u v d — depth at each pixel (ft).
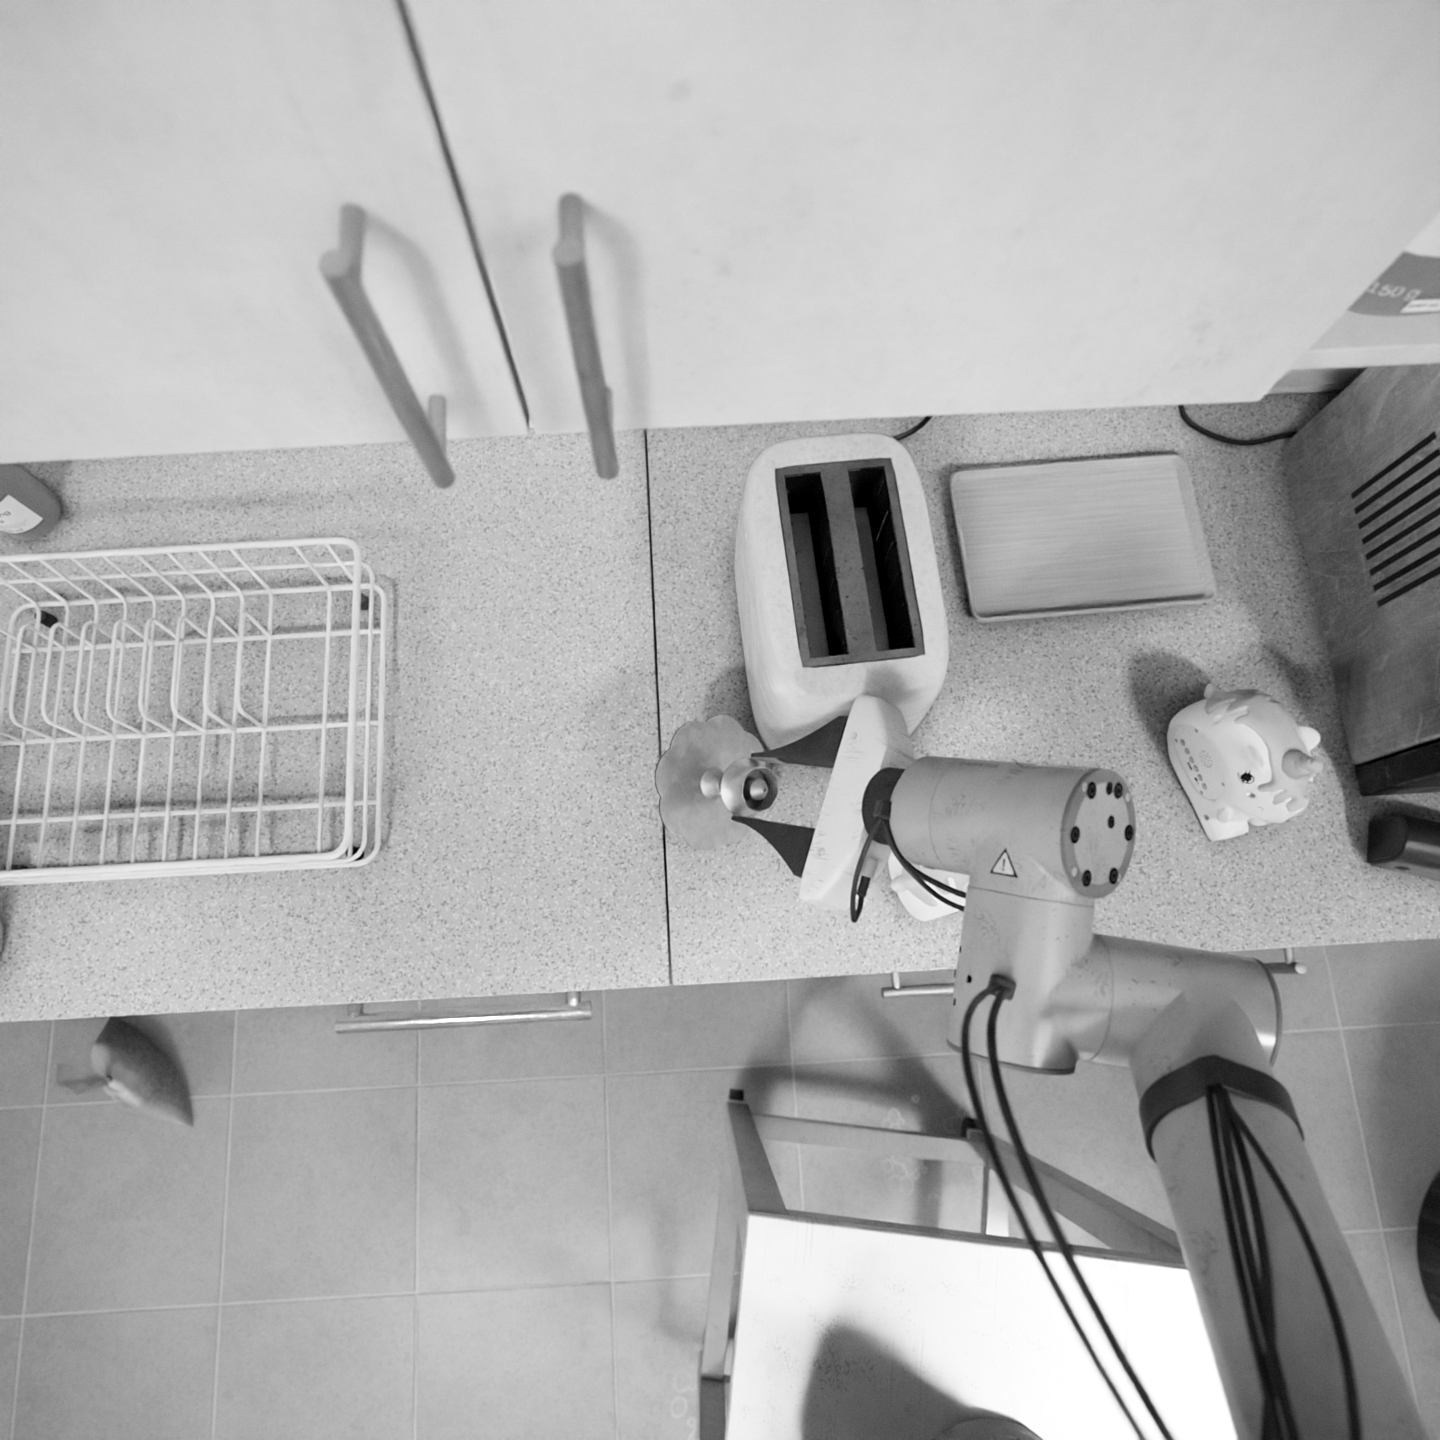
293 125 1.111
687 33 1.031
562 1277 5.575
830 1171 5.719
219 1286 5.558
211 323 1.428
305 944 3.155
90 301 1.368
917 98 1.125
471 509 3.535
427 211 1.247
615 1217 5.655
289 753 3.311
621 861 3.224
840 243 1.346
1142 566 3.474
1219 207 1.316
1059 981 1.976
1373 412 3.071
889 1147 5.118
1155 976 1.987
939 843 2.184
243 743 3.319
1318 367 1.816
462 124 1.124
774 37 1.041
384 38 1.016
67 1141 5.745
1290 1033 5.916
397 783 3.286
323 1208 5.660
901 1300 2.816
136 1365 5.457
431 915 3.179
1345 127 1.197
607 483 3.562
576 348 1.317
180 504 3.538
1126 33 1.058
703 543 3.504
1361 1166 5.731
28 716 3.267
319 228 1.264
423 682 3.374
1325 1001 5.962
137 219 1.230
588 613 3.437
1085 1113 5.801
